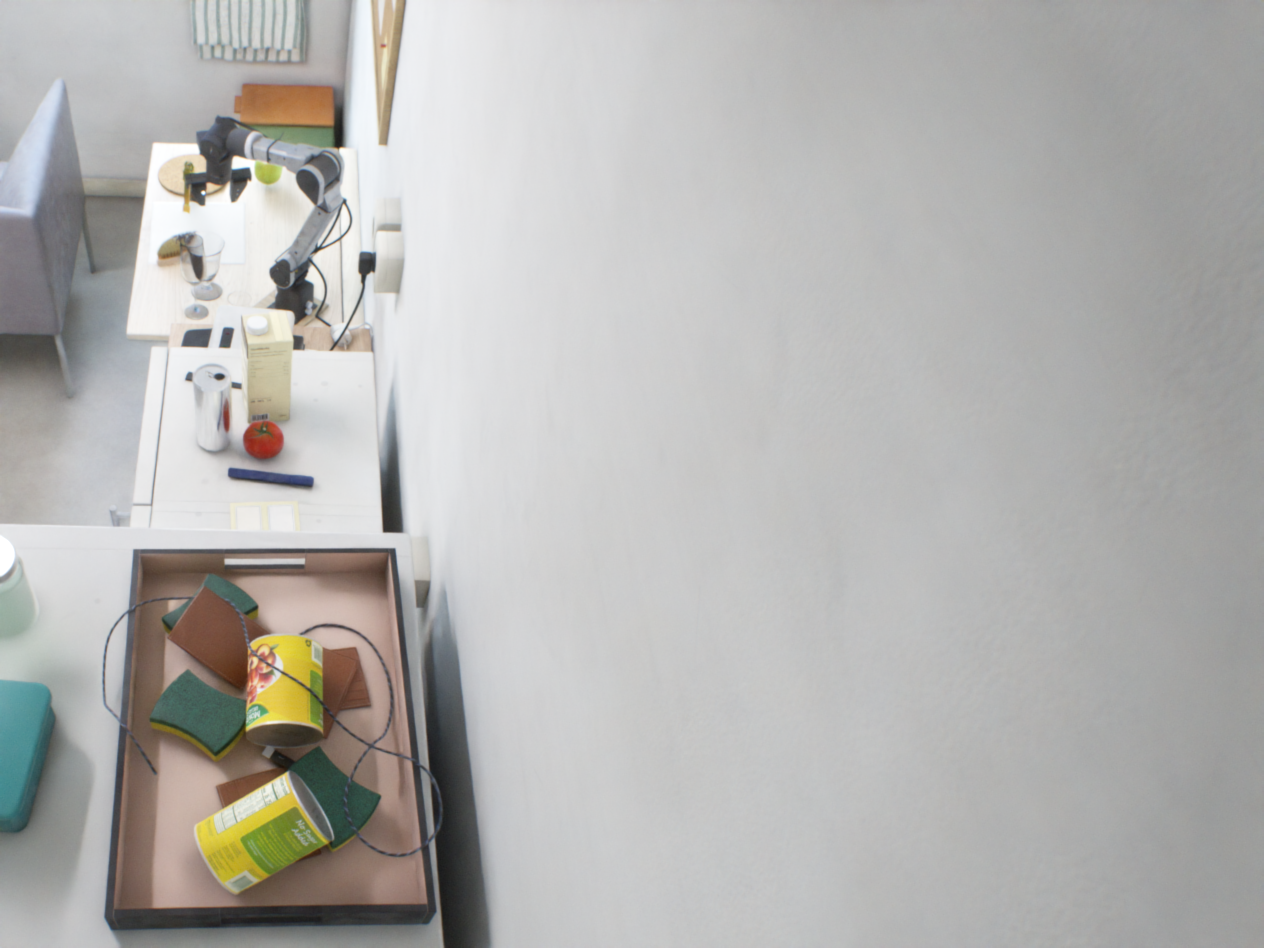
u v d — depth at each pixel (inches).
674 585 21.18
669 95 22.51
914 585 13.53
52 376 130.63
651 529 22.51
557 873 29.06
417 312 60.27
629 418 24.10
